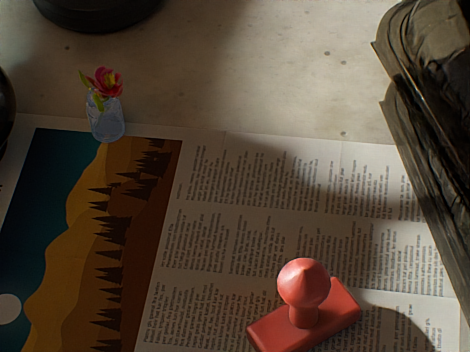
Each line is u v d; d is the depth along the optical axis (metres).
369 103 0.645
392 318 0.551
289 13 0.698
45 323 0.561
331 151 0.623
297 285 0.496
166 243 0.589
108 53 0.684
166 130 0.640
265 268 0.575
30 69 0.679
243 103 0.651
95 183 0.618
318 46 0.677
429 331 0.545
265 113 0.645
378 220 0.590
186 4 0.709
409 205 0.595
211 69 0.670
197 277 0.574
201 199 0.606
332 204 0.599
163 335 0.553
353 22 0.689
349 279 0.567
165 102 0.655
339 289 0.543
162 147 0.632
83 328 0.558
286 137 0.631
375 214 0.593
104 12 0.674
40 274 0.581
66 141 0.639
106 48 0.687
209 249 0.584
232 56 0.676
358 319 0.545
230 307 0.561
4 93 0.599
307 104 0.647
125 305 0.565
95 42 0.691
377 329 0.548
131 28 0.697
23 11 0.713
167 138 0.636
